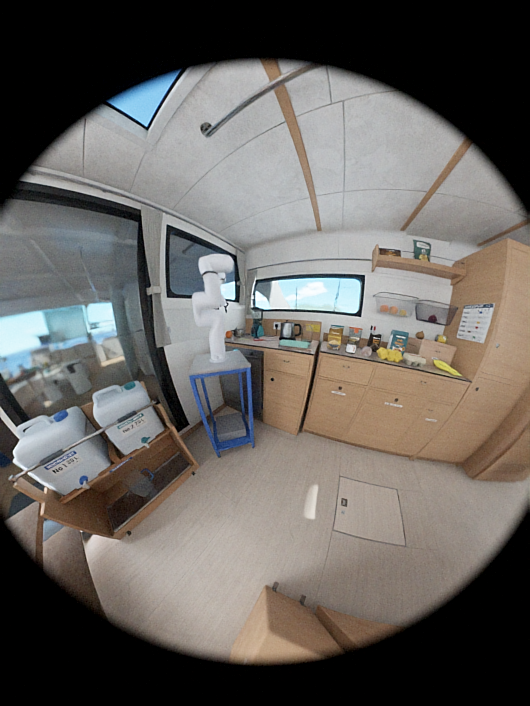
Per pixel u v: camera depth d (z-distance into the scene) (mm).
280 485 683
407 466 576
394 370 594
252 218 698
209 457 871
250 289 1362
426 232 345
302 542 336
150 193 291
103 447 345
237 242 1056
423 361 498
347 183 292
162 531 308
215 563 229
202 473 730
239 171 297
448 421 405
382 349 678
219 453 877
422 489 367
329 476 704
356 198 369
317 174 287
